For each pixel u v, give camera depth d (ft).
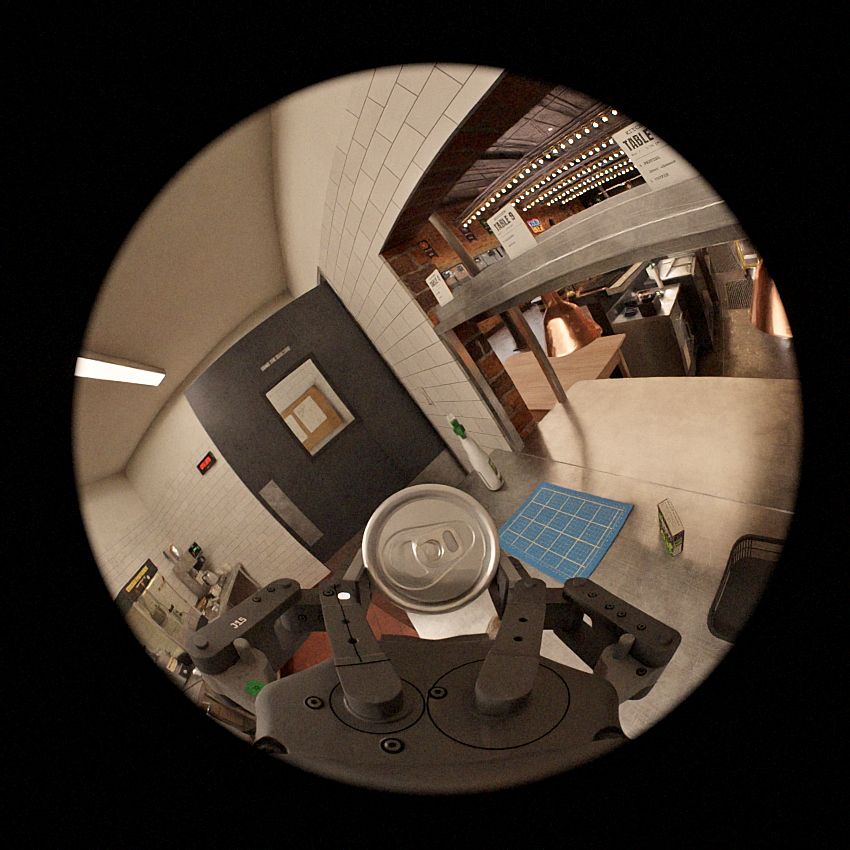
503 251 34.278
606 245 0.886
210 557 6.863
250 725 2.400
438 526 0.392
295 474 4.045
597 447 2.327
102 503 3.179
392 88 0.619
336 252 3.088
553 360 6.692
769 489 0.663
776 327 0.411
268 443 3.839
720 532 0.864
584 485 2.082
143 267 1.703
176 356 4.876
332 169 1.685
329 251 3.222
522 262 1.404
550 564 1.674
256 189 2.492
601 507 1.773
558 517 1.987
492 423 3.180
